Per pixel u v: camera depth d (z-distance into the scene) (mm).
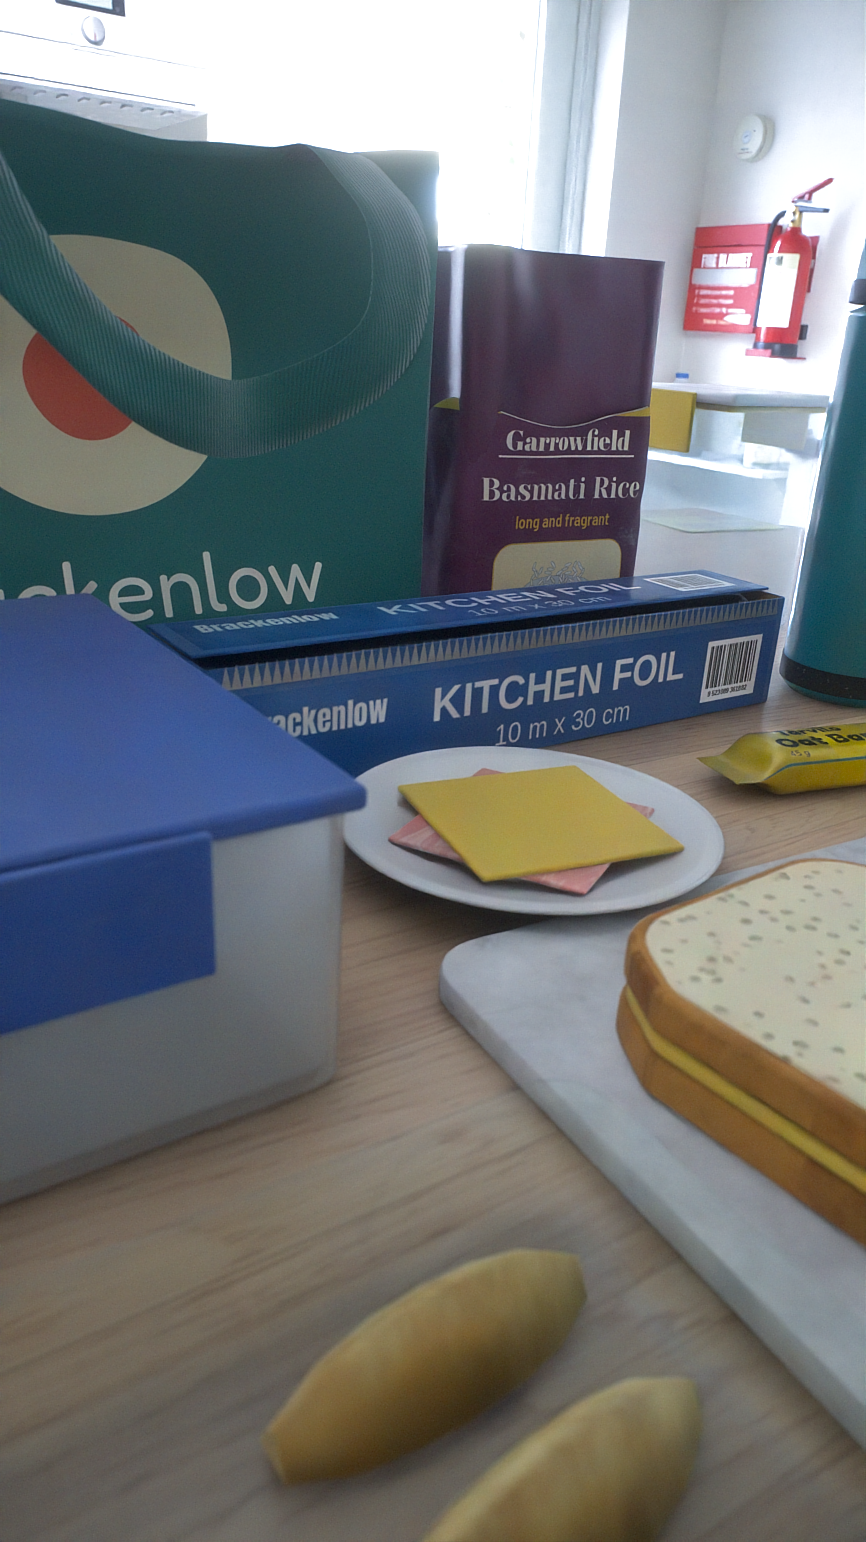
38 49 1882
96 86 1950
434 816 370
